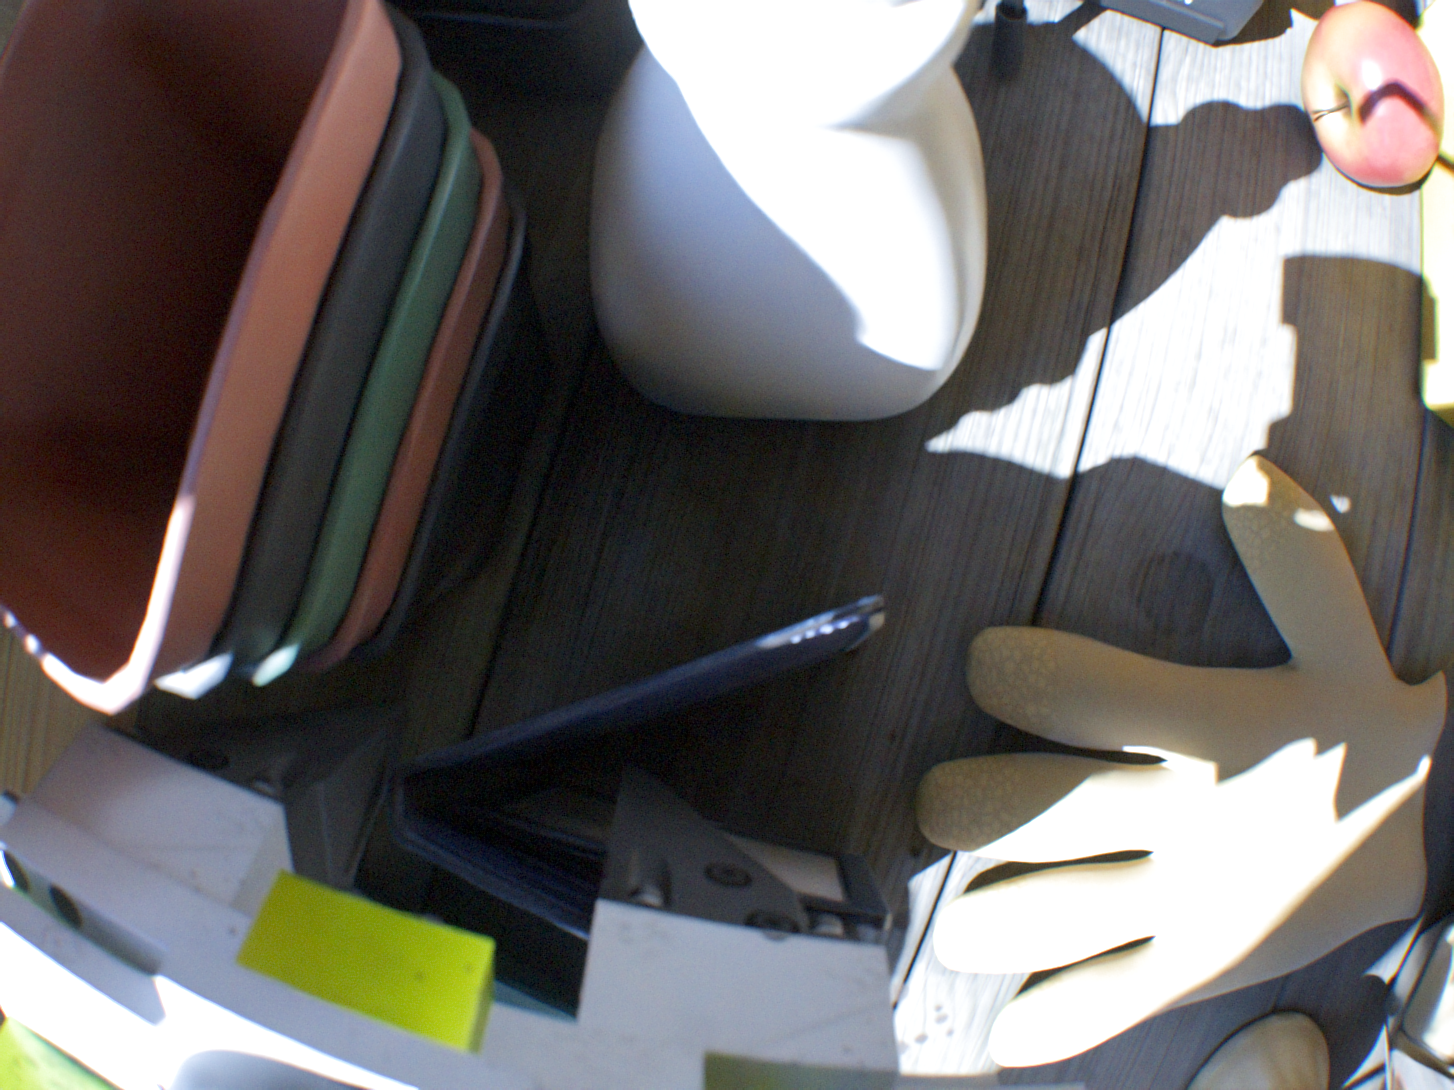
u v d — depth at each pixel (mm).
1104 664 222
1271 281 241
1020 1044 220
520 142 252
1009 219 245
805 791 241
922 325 155
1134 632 239
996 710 227
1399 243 239
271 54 116
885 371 178
